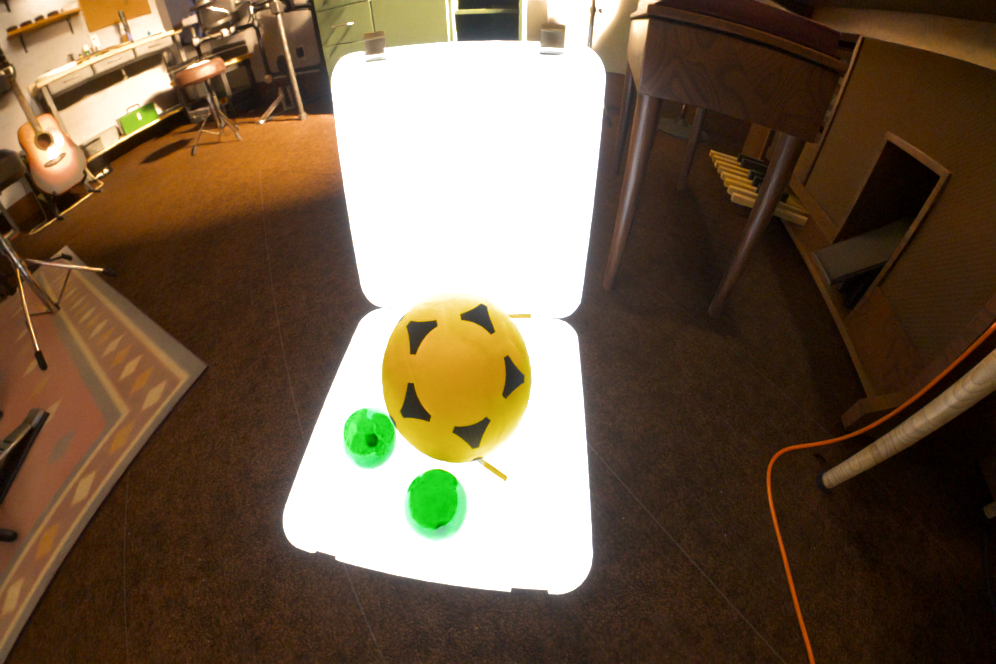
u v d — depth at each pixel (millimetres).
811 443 417
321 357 561
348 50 1502
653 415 490
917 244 383
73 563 258
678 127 1502
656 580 337
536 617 319
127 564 286
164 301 666
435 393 320
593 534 380
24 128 890
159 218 1016
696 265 751
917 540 296
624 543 370
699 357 564
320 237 827
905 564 281
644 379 535
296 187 1065
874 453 299
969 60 232
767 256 796
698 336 598
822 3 609
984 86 216
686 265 749
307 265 745
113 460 377
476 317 353
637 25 537
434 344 329
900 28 373
